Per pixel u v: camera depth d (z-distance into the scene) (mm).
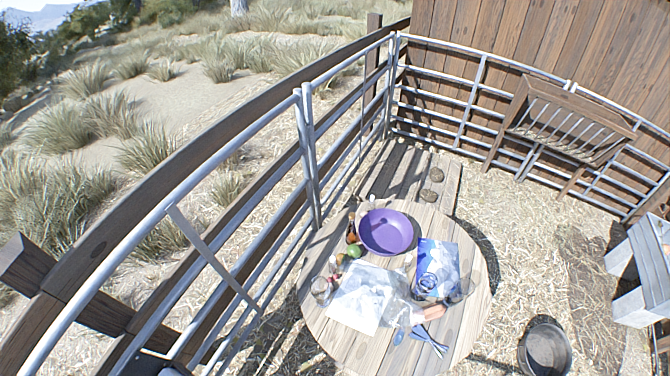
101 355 1108
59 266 398
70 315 354
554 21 1343
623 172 1726
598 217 2041
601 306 1394
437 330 889
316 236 1193
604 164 1808
